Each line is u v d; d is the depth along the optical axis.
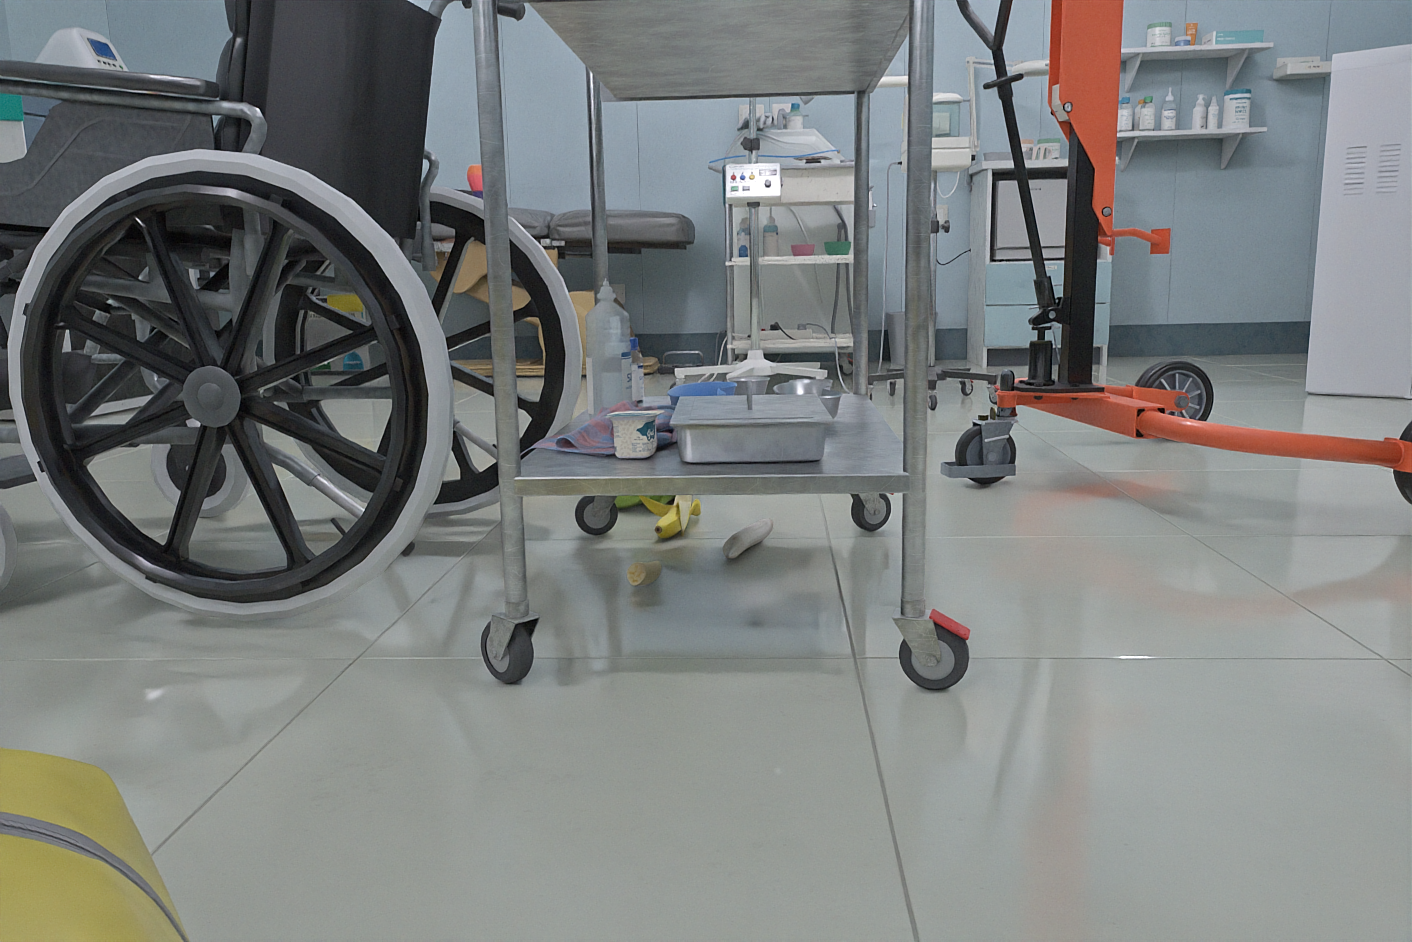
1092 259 2.295
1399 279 3.533
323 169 1.673
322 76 1.620
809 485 1.211
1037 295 2.314
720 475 1.216
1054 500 2.203
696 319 5.388
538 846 0.926
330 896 0.860
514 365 1.213
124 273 1.596
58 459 1.522
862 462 1.273
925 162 1.144
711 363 5.414
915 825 0.948
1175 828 0.936
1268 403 3.554
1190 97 5.091
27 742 1.159
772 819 0.963
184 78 1.420
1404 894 0.837
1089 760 1.064
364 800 1.014
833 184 4.027
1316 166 5.115
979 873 0.873
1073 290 2.302
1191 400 2.886
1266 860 0.885
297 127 1.581
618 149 5.266
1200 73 5.070
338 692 1.274
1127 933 0.793
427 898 0.854
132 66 5.321
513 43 5.207
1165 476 2.420
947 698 1.220
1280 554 1.778
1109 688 1.240
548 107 5.249
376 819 0.978
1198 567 1.711
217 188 1.395
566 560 1.826
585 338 4.815
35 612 1.608
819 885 0.860
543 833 0.947
